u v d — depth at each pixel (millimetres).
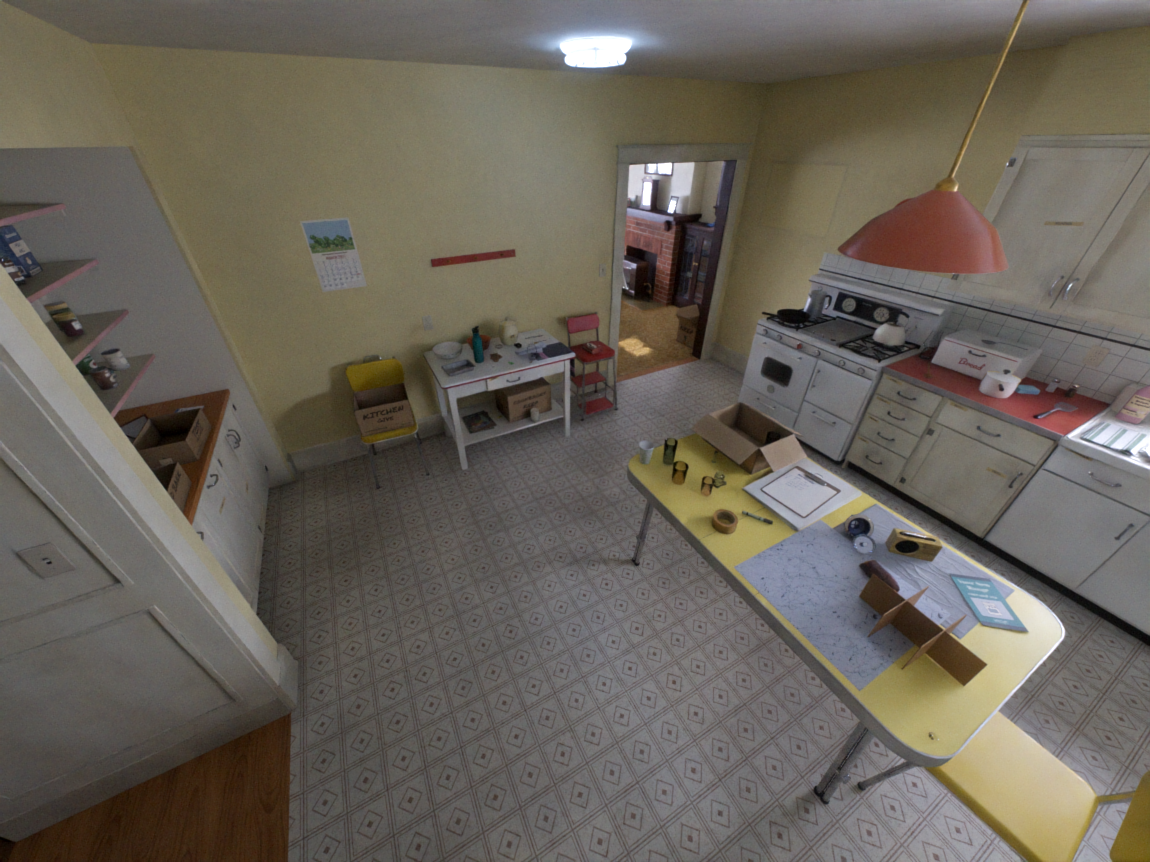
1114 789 1687
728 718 1907
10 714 1355
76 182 2040
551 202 3278
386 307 3087
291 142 2416
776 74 3147
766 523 1879
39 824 1600
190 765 1782
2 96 1232
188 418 2312
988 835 1580
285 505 3056
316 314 2898
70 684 1399
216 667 1637
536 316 3702
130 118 2098
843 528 1850
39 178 1981
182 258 2350
